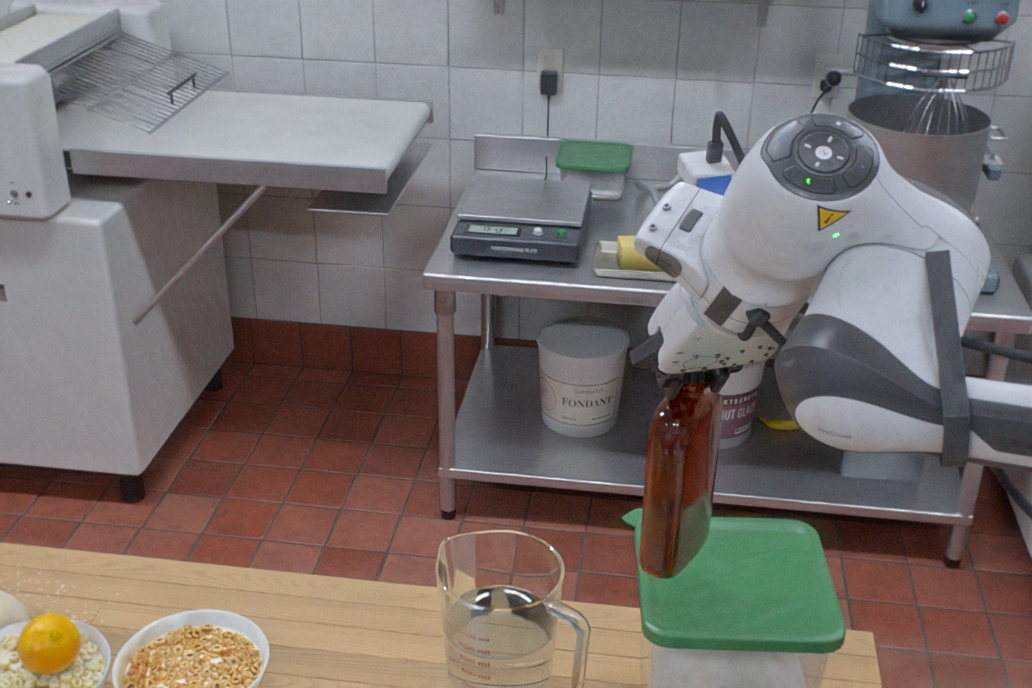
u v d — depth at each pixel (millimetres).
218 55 3353
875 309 747
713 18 3121
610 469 3028
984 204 3248
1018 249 3293
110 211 2799
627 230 2989
